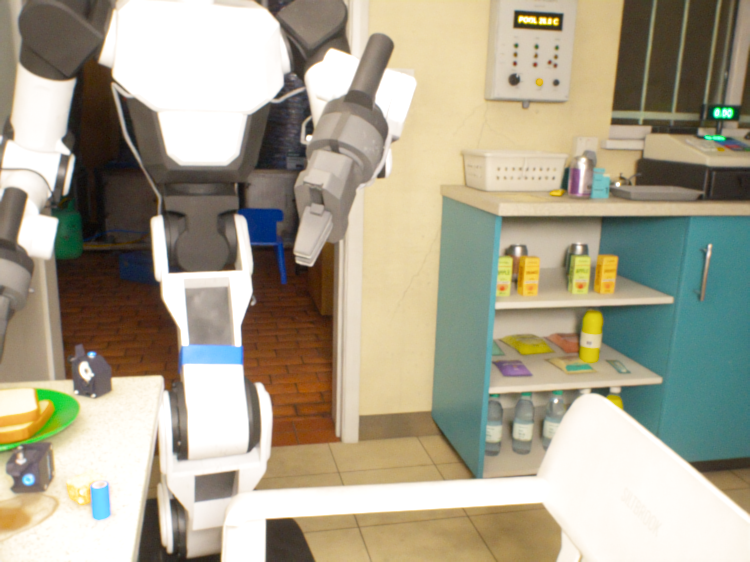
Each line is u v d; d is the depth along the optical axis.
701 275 2.157
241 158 1.265
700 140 2.282
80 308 4.188
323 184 0.802
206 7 1.152
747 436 2.353
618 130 2.676
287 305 4.403
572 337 2.503
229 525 1.043
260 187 6.329
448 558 1.921
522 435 2.288
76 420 0.942
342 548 1.951
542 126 2.453
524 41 2.277
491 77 2.308
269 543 1.671
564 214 1.983
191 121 1.199
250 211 4.759
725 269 2.171
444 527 2.066
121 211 6.077
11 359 1.870
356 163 0.866
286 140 6.700
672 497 0.814
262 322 4.028
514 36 2.265
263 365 3.346
